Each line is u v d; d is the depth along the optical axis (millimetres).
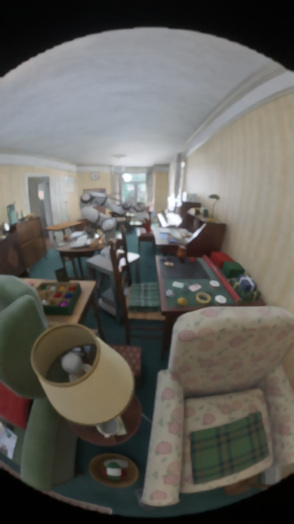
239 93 503
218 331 501
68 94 600
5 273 1647
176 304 886
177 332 559
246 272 1185
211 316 542
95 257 1474
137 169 6122
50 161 2786
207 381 608
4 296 386
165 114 1370
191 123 1574
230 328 497
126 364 428
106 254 1389
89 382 240
